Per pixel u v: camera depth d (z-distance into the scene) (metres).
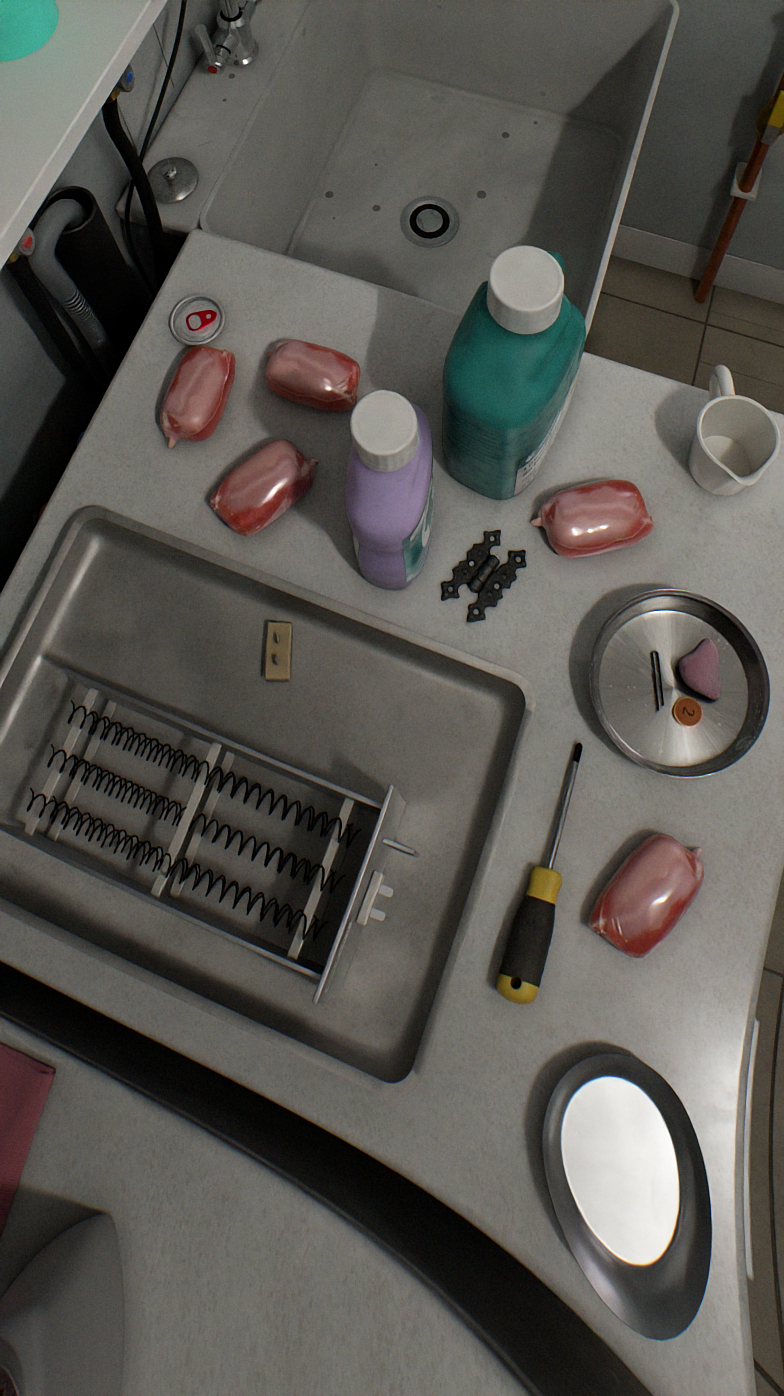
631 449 1.095
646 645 0.982
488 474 1.020
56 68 0.726
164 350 1.193
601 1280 0.741
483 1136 0.796
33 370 1.339
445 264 1.685
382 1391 0.747
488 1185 0.782
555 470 1.088
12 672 1.001
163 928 0.890
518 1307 0.841
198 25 1.408
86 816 0.945
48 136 0.695
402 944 0.872
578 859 0.899
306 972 0.777
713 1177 0.778
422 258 1.694
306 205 1.755
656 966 0.848
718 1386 0.744
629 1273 0.751
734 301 2.206
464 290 1.658
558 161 1.775
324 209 1.757
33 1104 0.817
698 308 2.203
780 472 1.070
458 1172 0.787
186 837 0.931
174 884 0.893
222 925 0.840
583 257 1.674
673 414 1.111
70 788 0.946
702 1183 0.756
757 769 0.926
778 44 1.670
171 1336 0.764
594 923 0.850
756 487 1.064
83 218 1.219
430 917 0.882
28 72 0.726
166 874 0.838
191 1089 0.903
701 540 1.041
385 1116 0.806
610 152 1.777
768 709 0.916
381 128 1.839
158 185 1.427
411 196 1.759
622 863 0.880
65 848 0.908
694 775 0.894
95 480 1.118
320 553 1.061
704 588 1.016
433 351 1.169
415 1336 0.754
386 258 1.698
